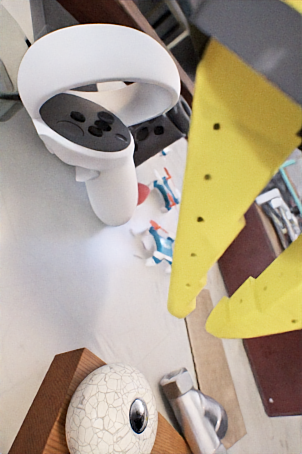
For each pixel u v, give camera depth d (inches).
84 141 6.15
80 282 7.29
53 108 6.45
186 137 27.00
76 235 7.88
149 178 13.53
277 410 12.95
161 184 13.81
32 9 10.59
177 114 8.91
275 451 12.57
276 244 15.80
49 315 6.17
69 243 7.53
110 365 4.68
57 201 7.81
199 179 2.16
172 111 8.98
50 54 4.56
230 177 2.09
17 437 4.67
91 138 6.37
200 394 7.90
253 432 11.62
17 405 4.94
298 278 2.50
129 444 3.92
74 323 6.62
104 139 6.61
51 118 6.13
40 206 7.24
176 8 73.81
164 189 12.82
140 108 7.48
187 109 9.90
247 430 11.28
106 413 3.96
